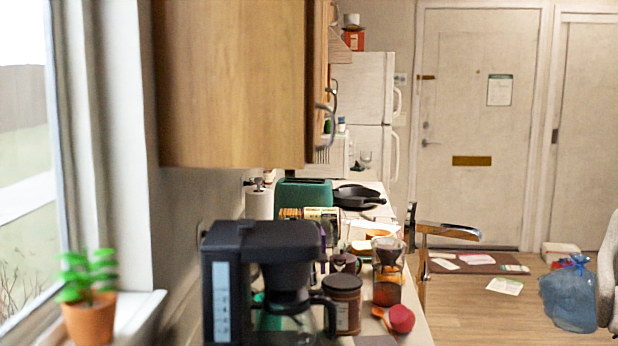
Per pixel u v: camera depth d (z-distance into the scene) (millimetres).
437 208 4611
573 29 4293
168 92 1109
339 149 3140
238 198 2054
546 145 4439
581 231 4616
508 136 4459
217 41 1083
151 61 1089
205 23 1077
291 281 1113
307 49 1102
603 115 4414
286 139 1115
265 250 1056
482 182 4546
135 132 1052
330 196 2210
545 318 3426
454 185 4564
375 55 3475
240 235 1117
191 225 1402
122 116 1047
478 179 4543
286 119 1107
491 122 4443
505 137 4459
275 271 1104
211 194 1616
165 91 1109
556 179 4539
